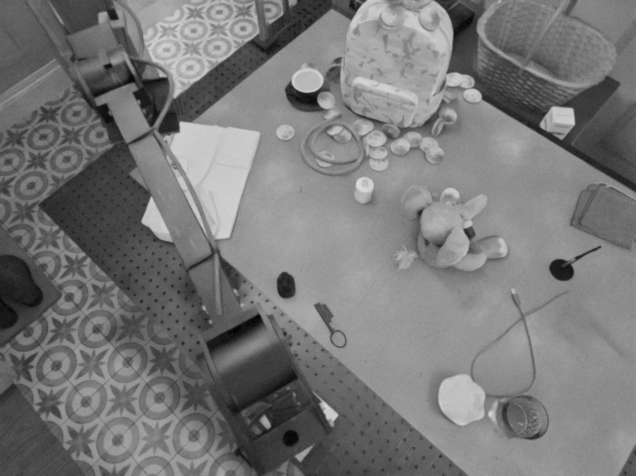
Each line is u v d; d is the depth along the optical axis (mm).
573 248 1077
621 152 1760
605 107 1679
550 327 998
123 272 1059
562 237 1089
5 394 1664
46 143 2135
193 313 1017
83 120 2190
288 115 1249
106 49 574
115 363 1708
